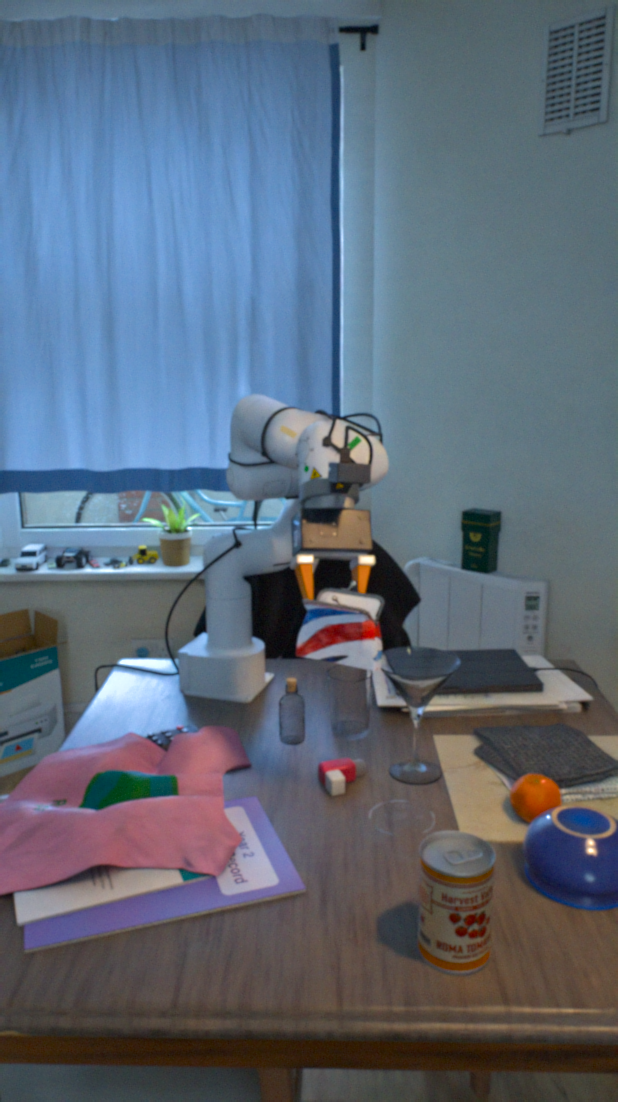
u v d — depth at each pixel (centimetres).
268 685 148.5
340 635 97.3
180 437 265.2
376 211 258.8
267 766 118.8
